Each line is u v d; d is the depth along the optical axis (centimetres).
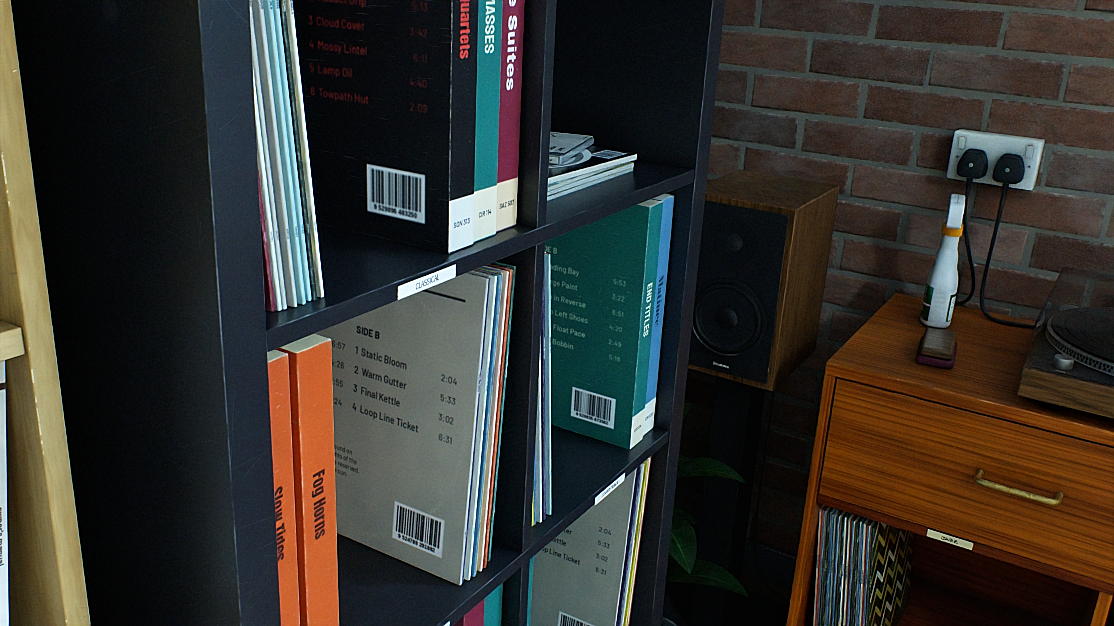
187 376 67.3
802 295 182.8
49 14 64.7
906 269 197.9
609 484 122.8
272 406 73.1
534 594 147.2
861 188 198.3
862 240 201.2
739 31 202.9
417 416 100.3
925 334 167.9
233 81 60.7
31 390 64.1
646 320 125.7
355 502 106.8
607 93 127.3
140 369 69.9
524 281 97.7
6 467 66.5
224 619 72.7
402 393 100.8
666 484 139.0
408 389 100.3
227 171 61.9
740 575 213.1
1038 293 186.5
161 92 61.1
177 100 60.6
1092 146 175.7
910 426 158.3
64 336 73.7
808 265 181.9
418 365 99.1
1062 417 146.8
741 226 174.3
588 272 126.3
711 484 200.8
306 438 76.4
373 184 88.4
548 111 92.4
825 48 194.7
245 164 63.0
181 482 71.0
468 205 87.0
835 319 208.3
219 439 67.3
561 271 128.4
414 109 83.8
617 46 124.9
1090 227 179.0
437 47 81.0
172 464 70.9
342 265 81.9
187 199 62.5
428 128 83.6
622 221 121.8
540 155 92.9
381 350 101.2
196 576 73.1
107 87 63.6
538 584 146.5
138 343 69.2
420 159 84.9
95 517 78.2
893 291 200.7
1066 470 147.8
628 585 141.2
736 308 179.2
